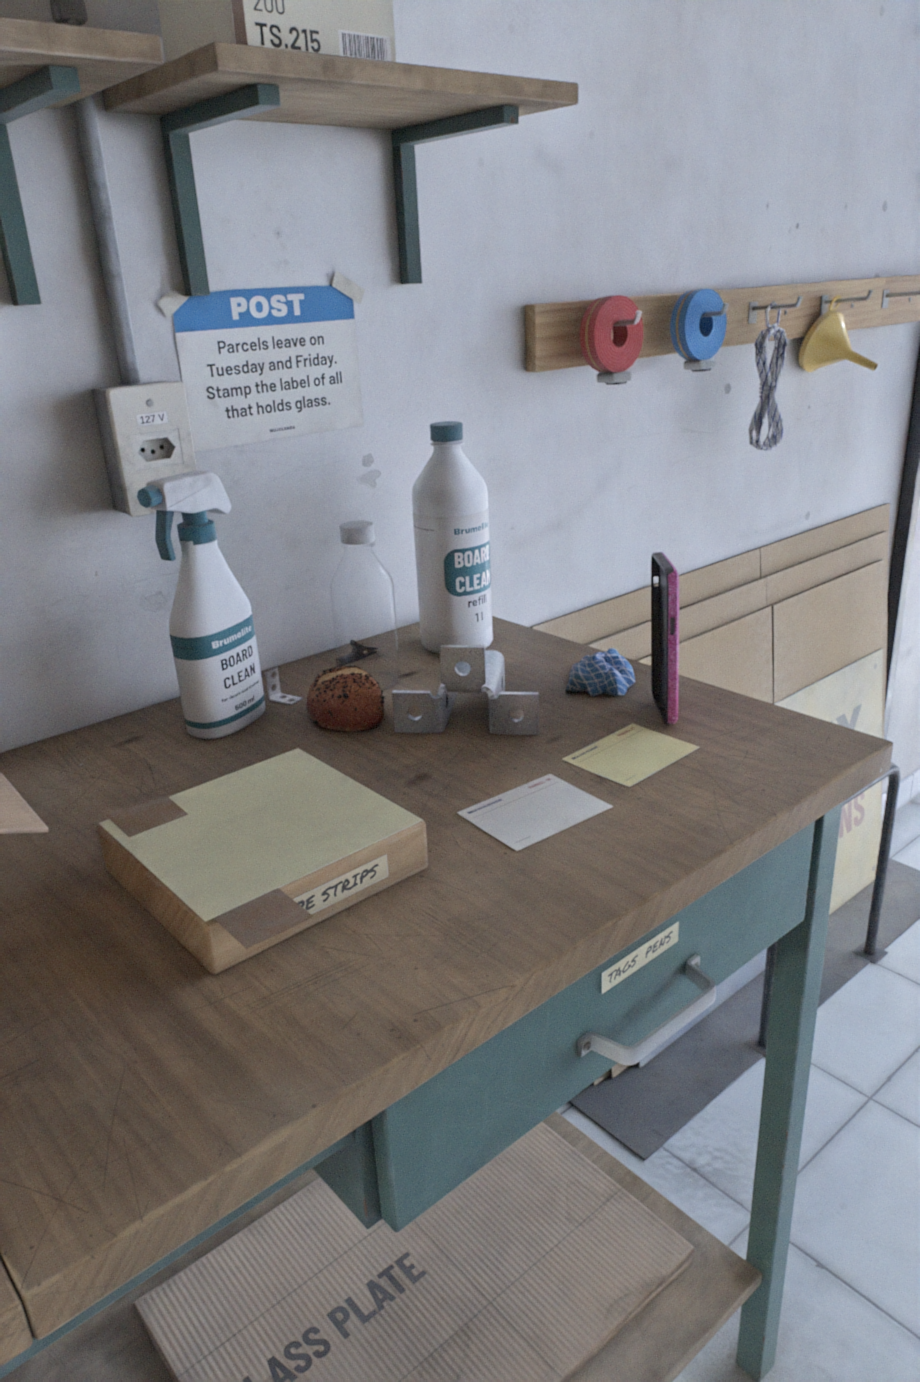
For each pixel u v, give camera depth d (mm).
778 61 1402
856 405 1793
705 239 1402
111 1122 511
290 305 1010
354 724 931
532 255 1203
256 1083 531
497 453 1252
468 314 1163
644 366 1390
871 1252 1347
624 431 1399
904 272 1778
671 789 808
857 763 836
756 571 1699
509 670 1066
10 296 840
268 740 930
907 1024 1742
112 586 968
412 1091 580
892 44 1569
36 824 600
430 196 1086
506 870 710
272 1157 500
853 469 1848
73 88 675
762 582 1699
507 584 1327
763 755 857
